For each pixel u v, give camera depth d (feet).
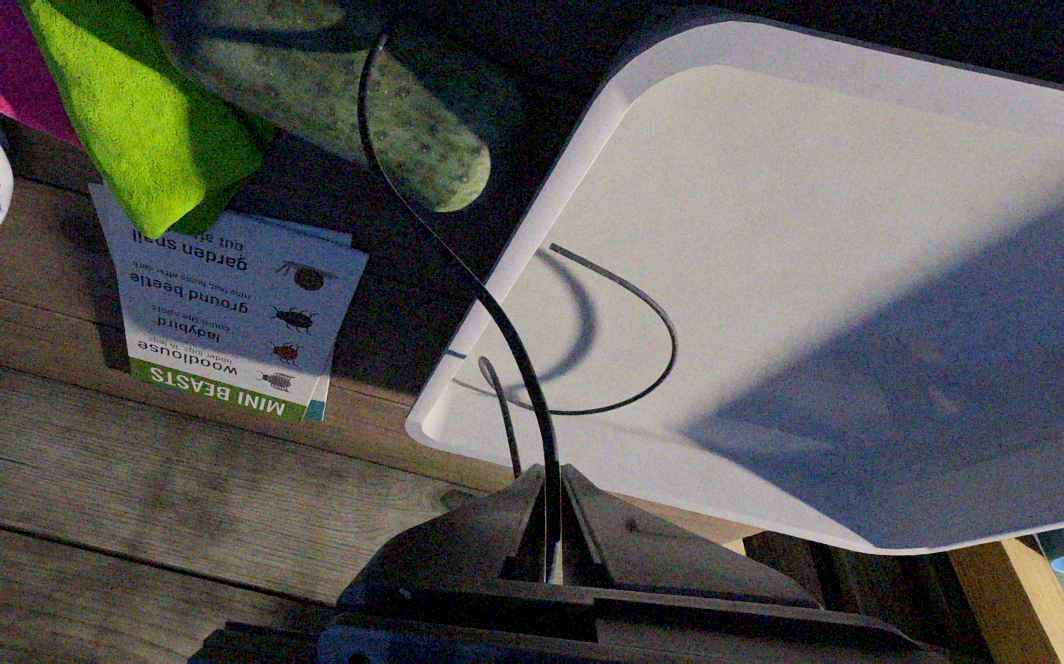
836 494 1.275
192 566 1.506
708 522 1.681
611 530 0.287
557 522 0.442
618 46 0.670
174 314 1.266
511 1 0.652
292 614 1.496
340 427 1.610
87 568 1.455
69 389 1.684
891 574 2.254
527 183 0.846
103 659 1.363
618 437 1.259
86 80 0.704
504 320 0.461
